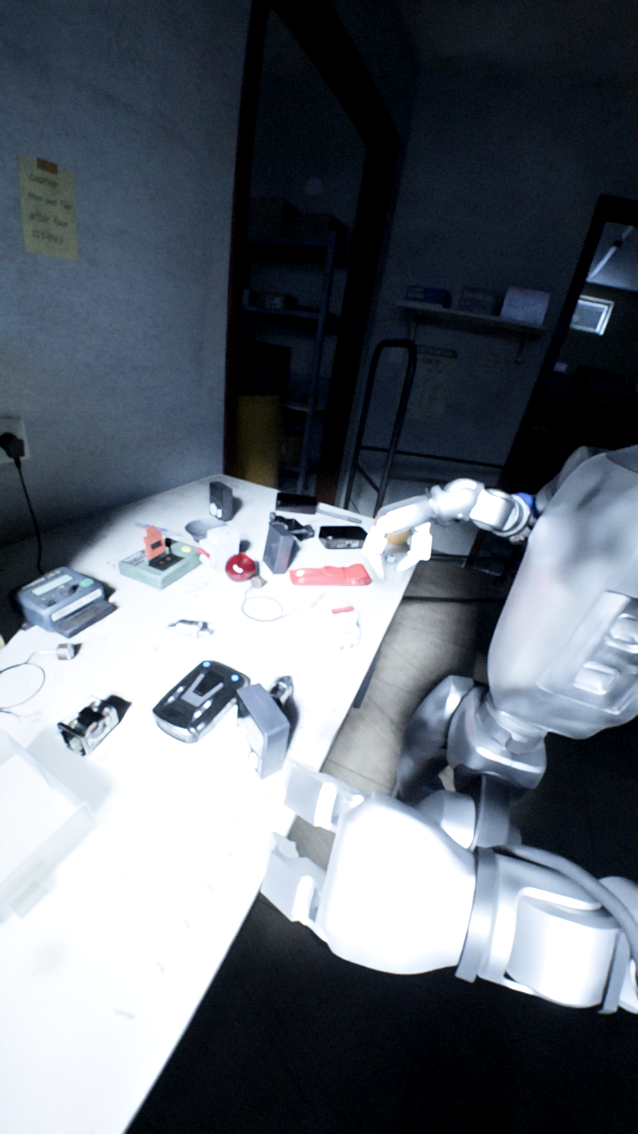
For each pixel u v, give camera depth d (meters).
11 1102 0.163
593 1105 0.547
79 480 0.820
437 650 1.798
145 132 0.628
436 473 2.417
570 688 0.328
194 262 0.877
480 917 0.161
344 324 2.015
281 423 1.715
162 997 0.235
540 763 0.443
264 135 1.879
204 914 0.286
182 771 0.389
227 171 0.844
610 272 3.555
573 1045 0.650
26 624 0.524
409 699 1.502
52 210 0.556
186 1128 0.496
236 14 0.636
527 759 0.446
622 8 0.861
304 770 0.247
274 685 0.479
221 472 1.311
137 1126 0.483
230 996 0.691
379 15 1.040
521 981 0.152
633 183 1.406
